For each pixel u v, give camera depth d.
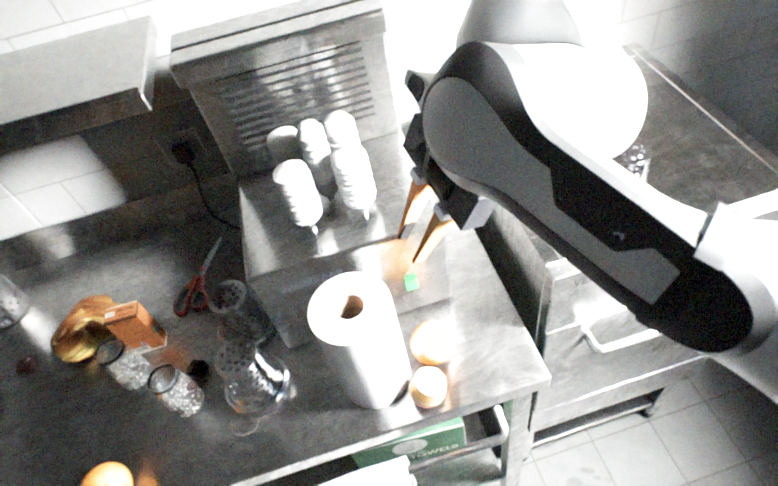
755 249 0.257
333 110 0.913
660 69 1.126
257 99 0.859
